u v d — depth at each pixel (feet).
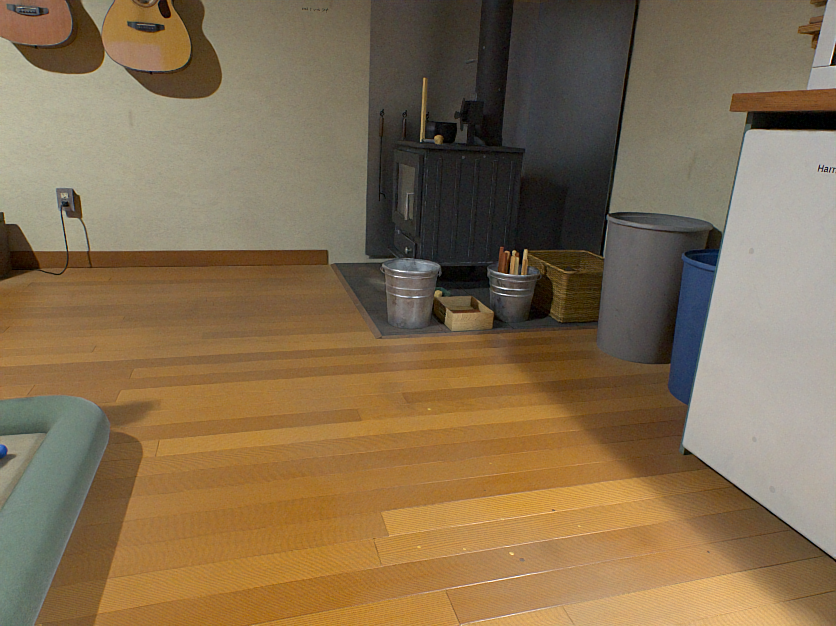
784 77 6.355
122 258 10.471
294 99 10.526
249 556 3.778
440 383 6.465
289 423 5.445
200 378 6.275
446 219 9.339
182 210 10.549
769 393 4.255
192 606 3.376
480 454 5.098
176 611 3.338
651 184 8.439
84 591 3.446
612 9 9.016
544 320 8.698
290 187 10.946
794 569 3.936
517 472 4.860
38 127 9.594
